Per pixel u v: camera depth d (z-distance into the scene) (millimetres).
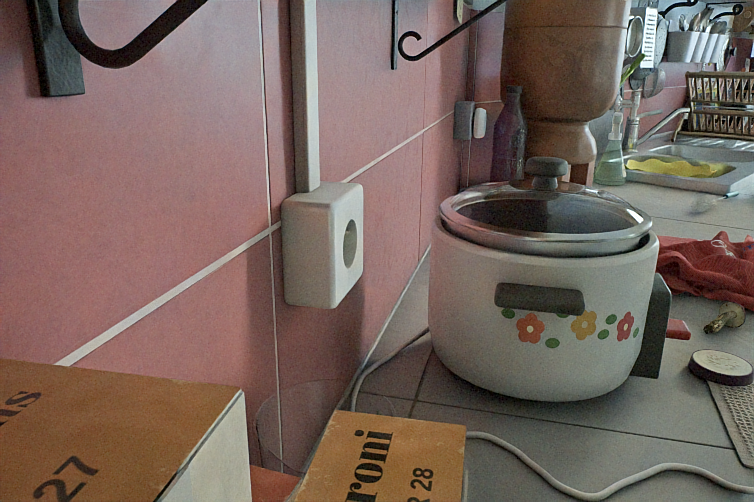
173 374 300
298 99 416
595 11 1303
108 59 199
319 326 523
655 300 607
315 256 418
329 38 482
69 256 223
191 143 297
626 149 2135
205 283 323
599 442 555
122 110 244
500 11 1547
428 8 901
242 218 359
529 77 1386
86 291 233
